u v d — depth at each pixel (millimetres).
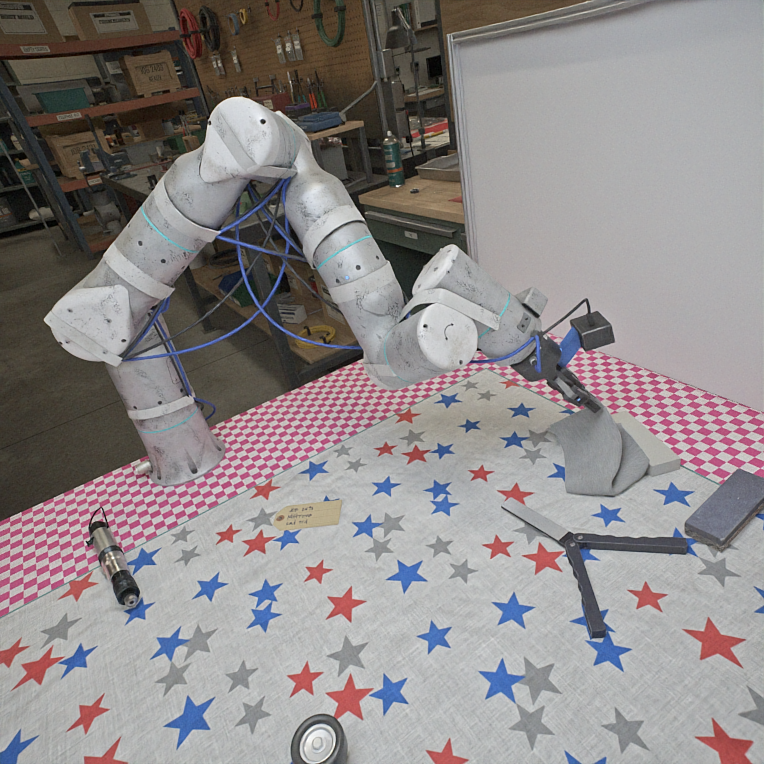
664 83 946
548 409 1142
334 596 846
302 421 1271
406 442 1133
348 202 886
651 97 971
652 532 844
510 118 1246
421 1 7178
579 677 686
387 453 1113
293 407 1330
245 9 3306
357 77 2658
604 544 825
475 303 839
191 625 851
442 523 930
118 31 5621
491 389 1241
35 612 935
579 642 721
